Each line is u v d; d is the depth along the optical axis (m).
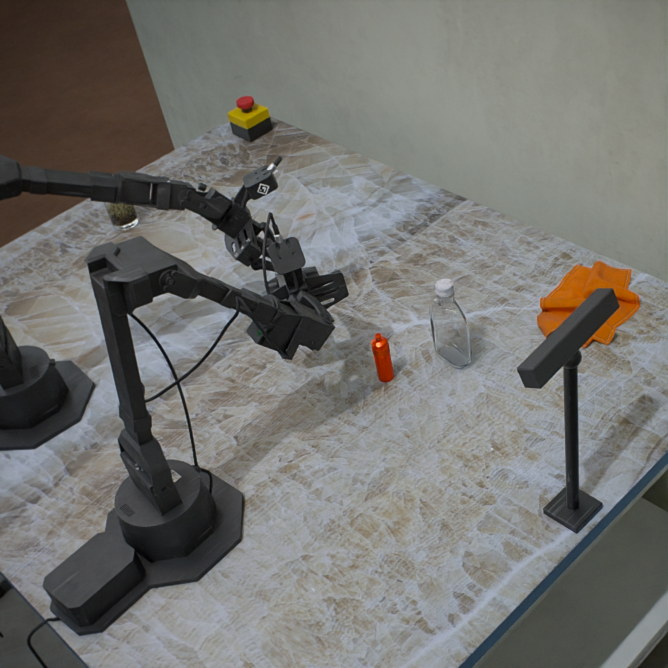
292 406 1.596
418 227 1.911
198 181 2.135
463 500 1.414
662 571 1.914
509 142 1.943
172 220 2.036
